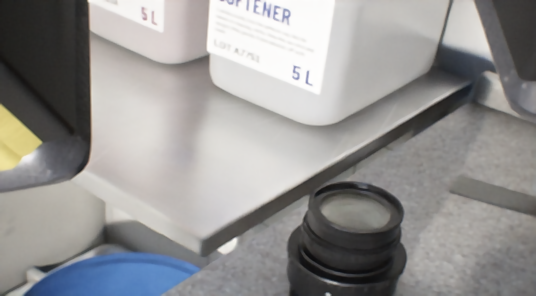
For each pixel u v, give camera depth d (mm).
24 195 1095
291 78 610
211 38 644
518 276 489
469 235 522
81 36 71
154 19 677
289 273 427
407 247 505
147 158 569
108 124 607
